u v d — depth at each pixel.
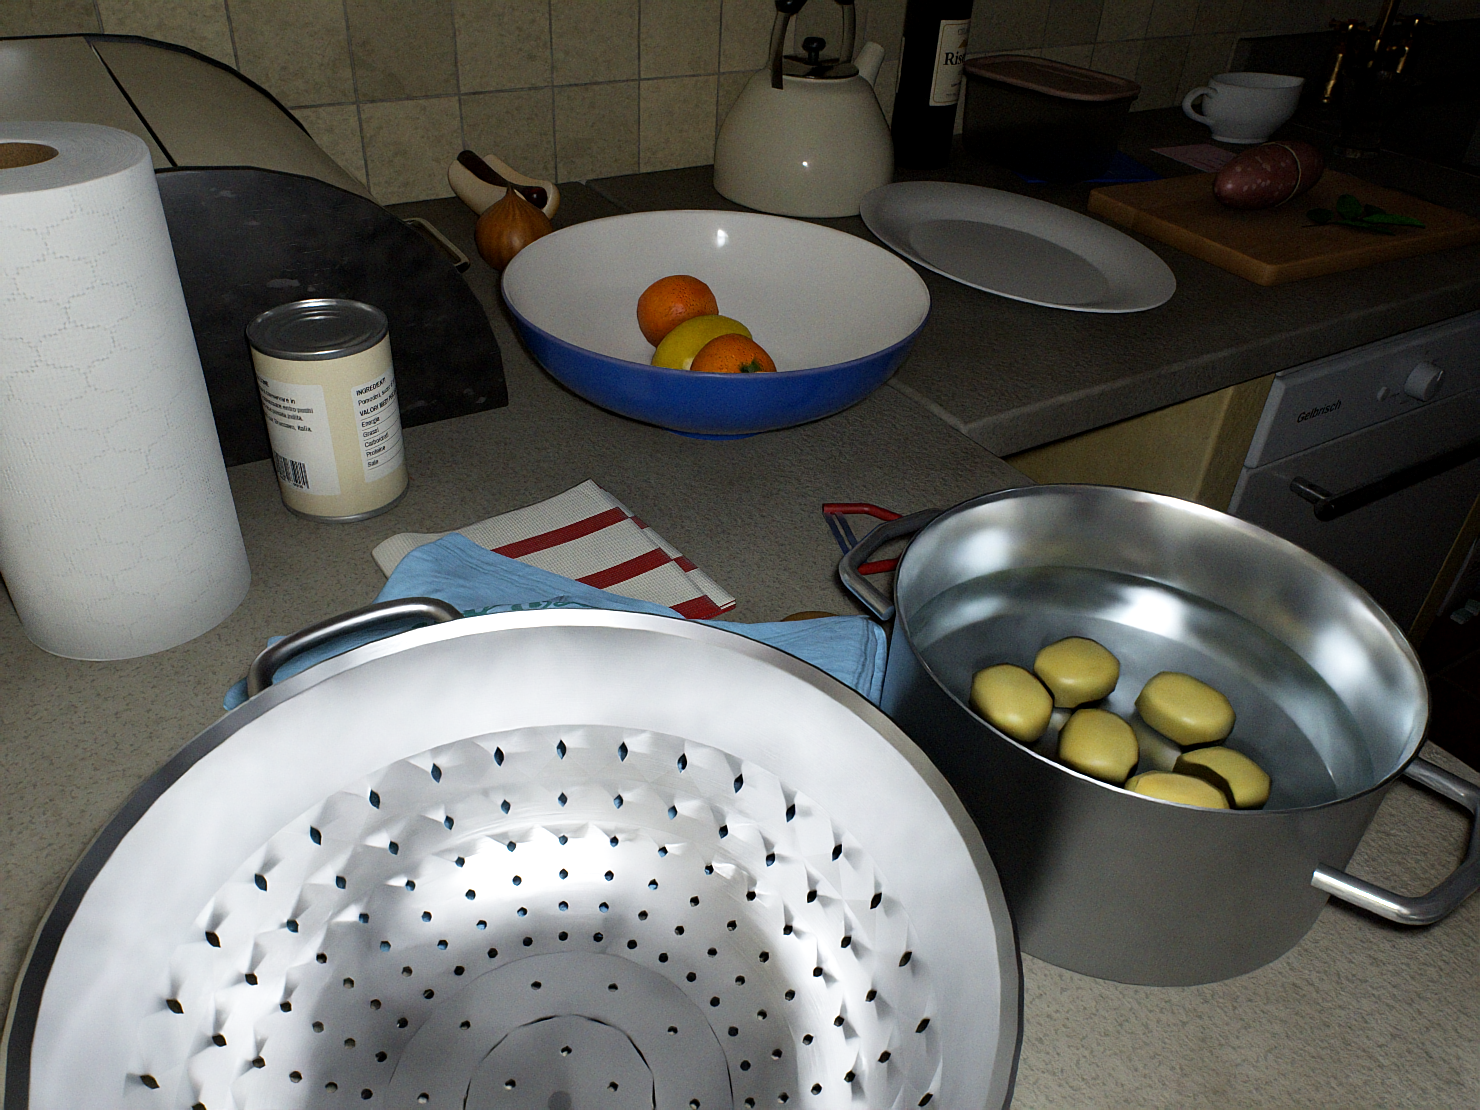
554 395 0.812
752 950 0.403
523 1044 0.379
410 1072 0.368
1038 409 0.847
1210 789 0.445
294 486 0.654
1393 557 1.474
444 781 0.415
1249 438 1.106
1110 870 0.402
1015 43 1.455
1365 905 0.386
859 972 0.375
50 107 0.694
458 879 0.415
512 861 0.423
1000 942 0.305
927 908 0.351
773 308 0.867
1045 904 0.424
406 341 0.727
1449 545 1.565
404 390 0.744
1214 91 1.482
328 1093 0.356
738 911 0.412
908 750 0.362
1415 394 1.213
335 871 0.392
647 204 1.176
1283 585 0.518
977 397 0.849
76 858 0.458
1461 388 1.305
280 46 1.003
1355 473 1.277
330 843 0.391
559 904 0.420
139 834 0.324
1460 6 1.945
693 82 1.238
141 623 0.550
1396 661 0.456
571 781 0.429
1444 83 1.949
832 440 0.781
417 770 0.410
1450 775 0.434
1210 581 0.546
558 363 0.684
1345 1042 0.422
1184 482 1.114
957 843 0.338
